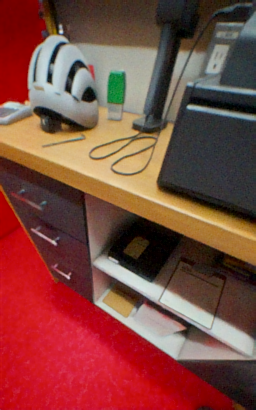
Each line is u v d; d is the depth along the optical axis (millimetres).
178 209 220
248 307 521
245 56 134
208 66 329
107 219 507
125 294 1057
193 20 276
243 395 638
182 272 588
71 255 629
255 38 126
